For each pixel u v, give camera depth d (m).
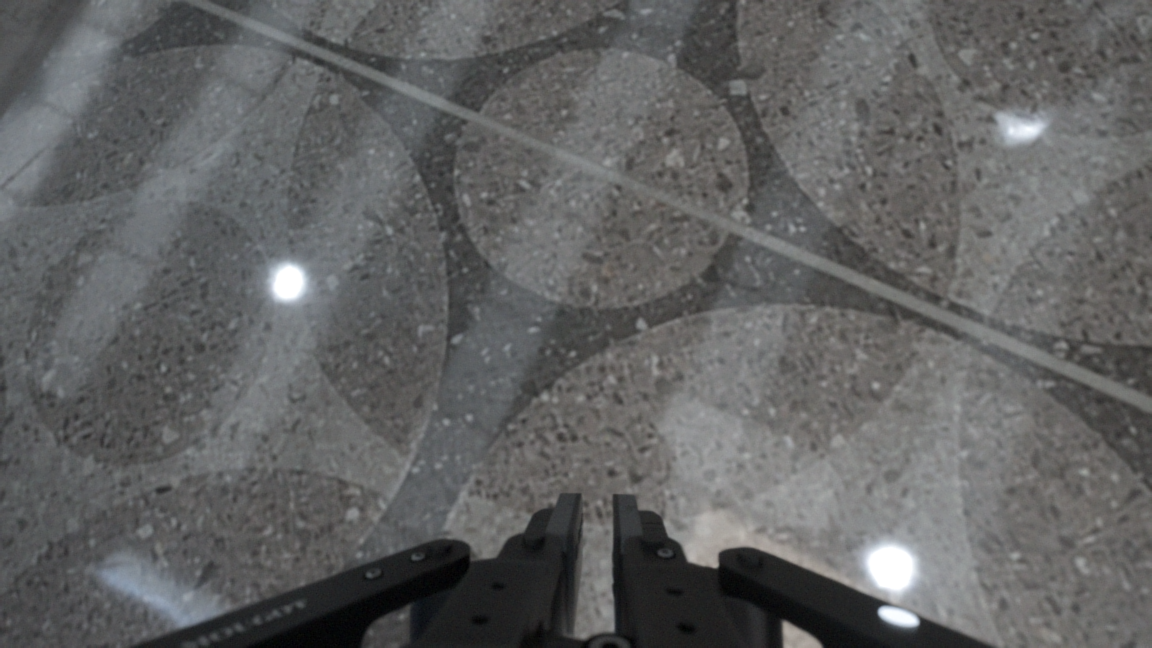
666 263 0.299
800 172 0.303
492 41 0.340
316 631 0.067
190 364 0.315
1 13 1.337
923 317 0.280
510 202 0.316
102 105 0.361
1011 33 0.307
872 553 0.259
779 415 0.277
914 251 0.287
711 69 0.321
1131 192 0.282
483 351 0.299
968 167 0.294
